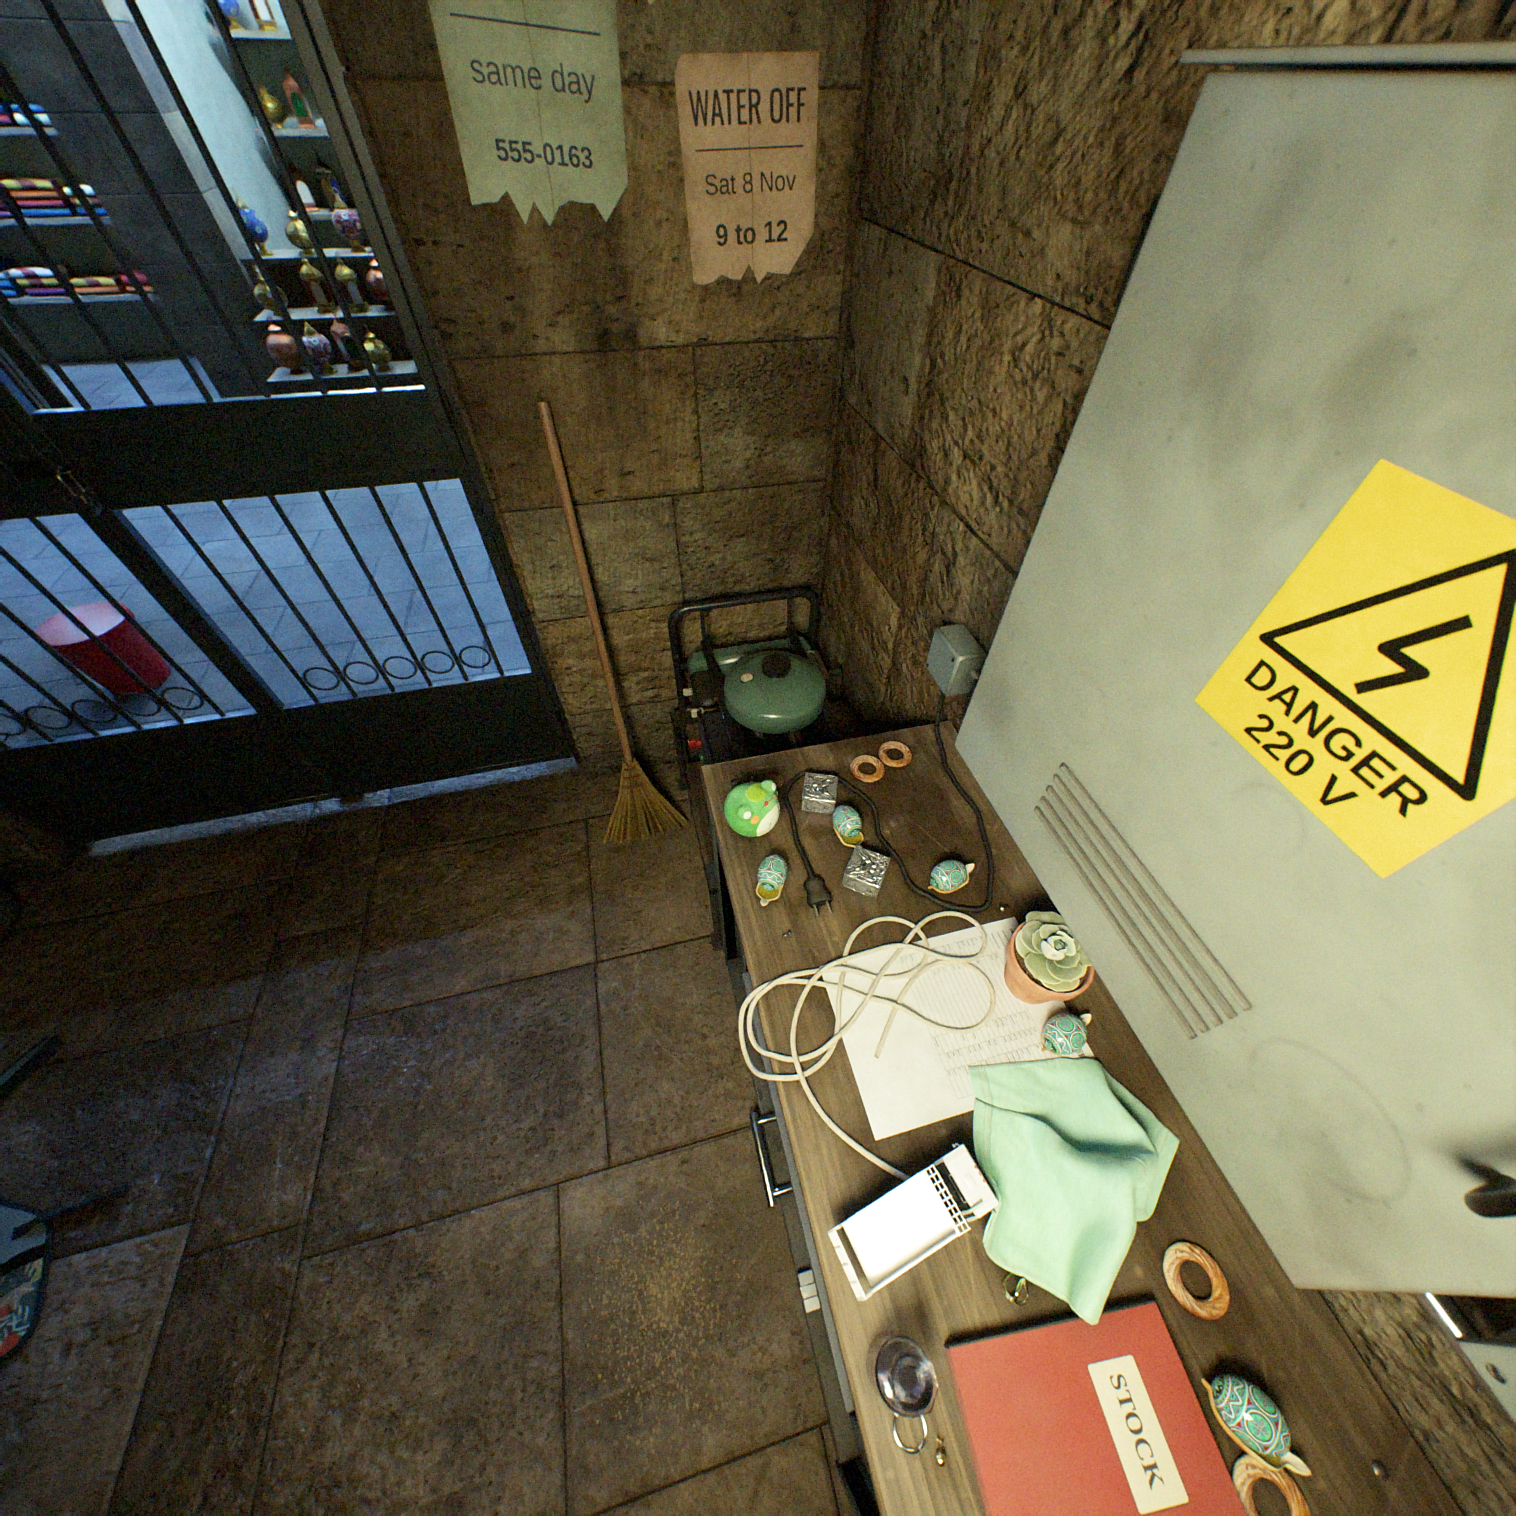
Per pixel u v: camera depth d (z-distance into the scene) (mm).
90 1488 1061
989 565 932
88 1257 1265
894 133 963
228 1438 1103
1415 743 309
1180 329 389
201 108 3435
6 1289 1224
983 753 723
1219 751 418
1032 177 703
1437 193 265
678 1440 1110
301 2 878
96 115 3010
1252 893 413
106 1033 1556
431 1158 1390
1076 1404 536
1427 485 285
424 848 1943
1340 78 289
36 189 3886
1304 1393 557
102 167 3133
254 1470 1079
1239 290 350
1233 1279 610
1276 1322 589
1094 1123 681
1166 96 537
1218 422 376
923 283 963
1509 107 241
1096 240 635
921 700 1251
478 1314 1218
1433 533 287
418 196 983
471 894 1835
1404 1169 352
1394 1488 520
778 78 985
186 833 1962
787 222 1126
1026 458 807
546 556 1492
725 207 1088
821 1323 1181
